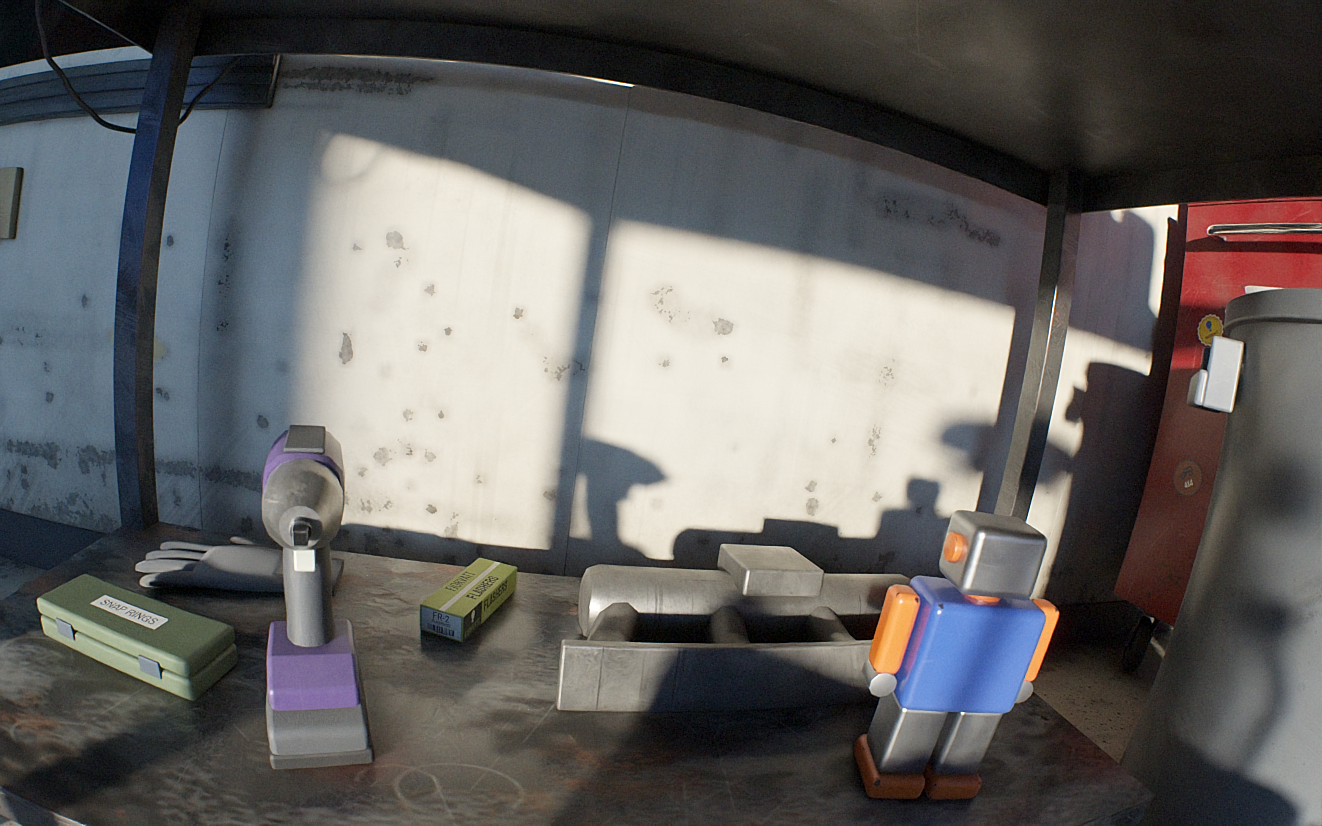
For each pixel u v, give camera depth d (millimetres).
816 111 715
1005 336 957
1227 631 437
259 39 575
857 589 656
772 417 913
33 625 373
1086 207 756
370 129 731
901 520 991
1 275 640
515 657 557
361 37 602
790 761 456
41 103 587
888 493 975
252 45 575
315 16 580
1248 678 394
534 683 520
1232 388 477
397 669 496
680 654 501
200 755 325
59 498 735
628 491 899
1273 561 392
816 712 531
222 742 345
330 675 366
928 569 1024
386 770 372
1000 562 377
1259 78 322
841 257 880
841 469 951
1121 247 970
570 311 832
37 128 605
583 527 898
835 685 541
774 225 854
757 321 879
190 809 277
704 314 864
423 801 352
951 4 429
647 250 832
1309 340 359
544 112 768
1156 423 1074
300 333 771
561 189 795
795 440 927
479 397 835
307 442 370
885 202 874
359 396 804
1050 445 1023
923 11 455
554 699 502
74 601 378
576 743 447
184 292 724
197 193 698
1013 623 379
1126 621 1179
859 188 863
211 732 350
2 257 635
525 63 646
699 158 816
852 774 442
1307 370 363
